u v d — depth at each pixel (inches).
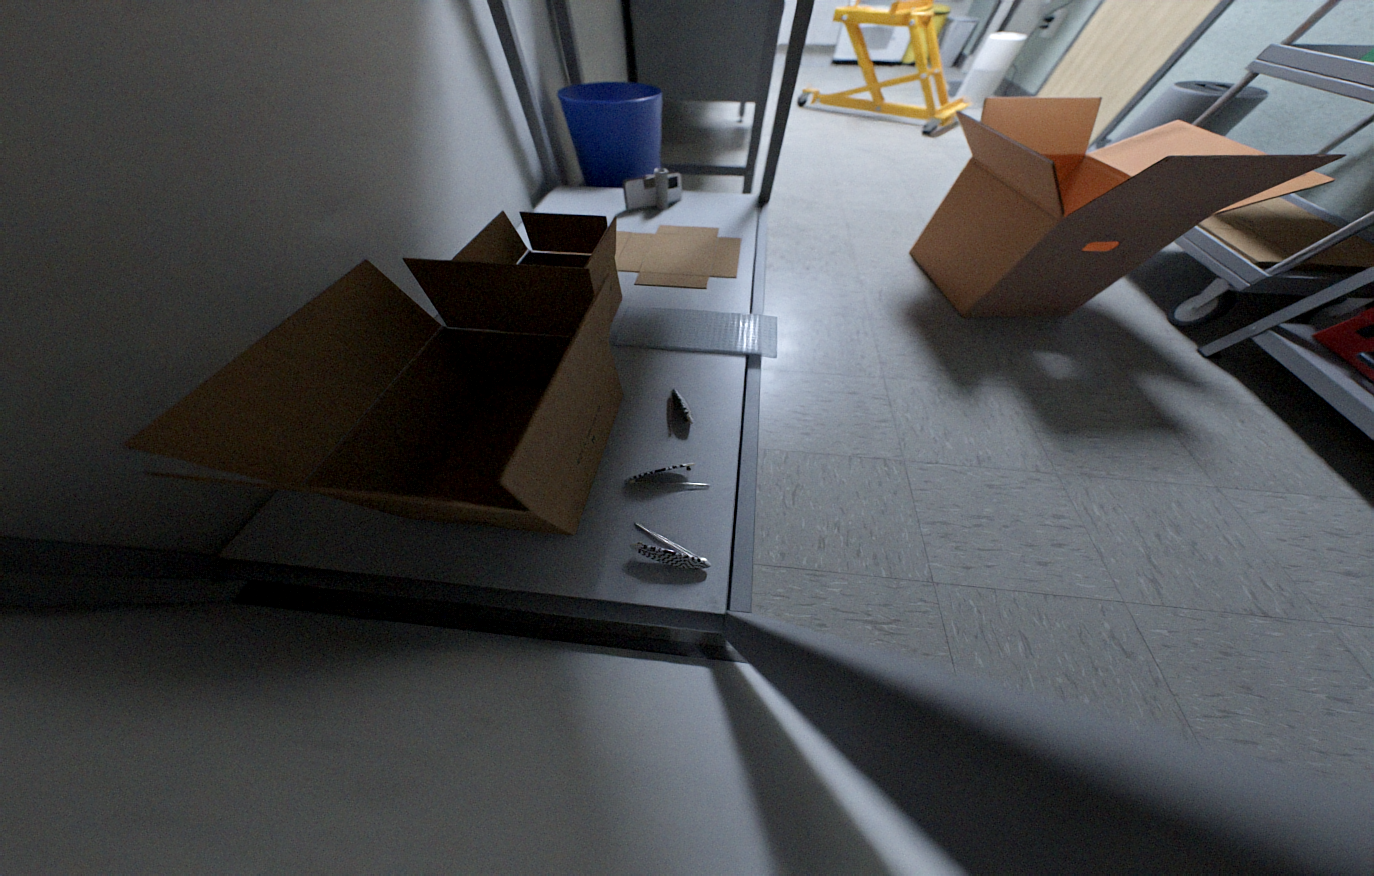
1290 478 29.26
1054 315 41.94
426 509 14.72
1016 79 96.16
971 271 40.13
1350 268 35.10
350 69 21.97
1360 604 23.66
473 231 34.31
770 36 41.01
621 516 18.61
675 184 40.16
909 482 28.92
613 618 16.39
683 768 6.67
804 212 58.03
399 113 25.42
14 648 9.14
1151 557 25.43
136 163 14.76
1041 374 36.26
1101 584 24.35
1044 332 40.21
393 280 26.87
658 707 10.00
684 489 19.54
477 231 34.84
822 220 56.37
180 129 15.77
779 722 9.84
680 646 21.10
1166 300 43.92
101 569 13.88
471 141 32.39
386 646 13.67
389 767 5.67
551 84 43.61
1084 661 21.72
